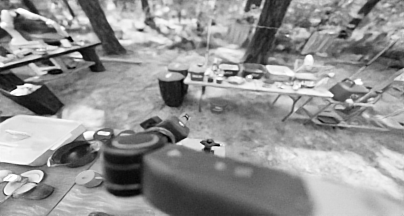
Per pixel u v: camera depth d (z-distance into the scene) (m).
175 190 0.101
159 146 0.146
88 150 0.686
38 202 0.526
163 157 0.125
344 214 0.070
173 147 0.149
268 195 0.081
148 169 0.114
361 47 6.287
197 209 0.094
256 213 0.076
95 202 0.536
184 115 0.360
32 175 0.602
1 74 1.777
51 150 0.663
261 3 10.590
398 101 2.939
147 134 0.176
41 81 2.215
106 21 3.909
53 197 0.542
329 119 1.974
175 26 10.072
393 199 0.078
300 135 1.941
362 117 2.280
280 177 0.100
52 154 0.612
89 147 0.700
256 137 1.865
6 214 0.492
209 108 2.353
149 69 3.643
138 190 0.137
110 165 0.131
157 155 0.128
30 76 2.949
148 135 0.171
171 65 2.187
